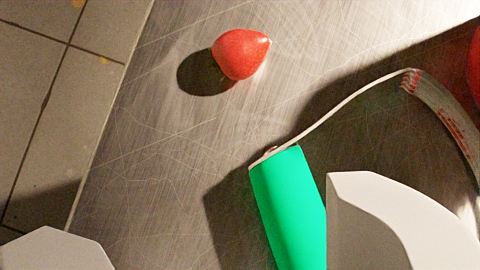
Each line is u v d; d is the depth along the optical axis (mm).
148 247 366
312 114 399
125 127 376
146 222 369
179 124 383
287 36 405
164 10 393
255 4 405
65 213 1175
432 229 176
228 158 385
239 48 373
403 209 188
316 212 362
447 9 429
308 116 398
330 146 398
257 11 404
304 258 354
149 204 371
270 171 360
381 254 183
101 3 1260
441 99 378
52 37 1229
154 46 388
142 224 368
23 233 1152
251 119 391
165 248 368
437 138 412
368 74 411
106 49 1246
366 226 187
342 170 396
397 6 423
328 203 220
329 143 398
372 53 414
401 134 408
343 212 196
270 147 373
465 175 411
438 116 409
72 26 1240
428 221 181
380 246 183
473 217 407
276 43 403
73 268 160
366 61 412
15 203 1159
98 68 1236
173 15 394
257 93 395
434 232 175
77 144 1202
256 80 396
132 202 369
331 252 217
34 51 1217
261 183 362
